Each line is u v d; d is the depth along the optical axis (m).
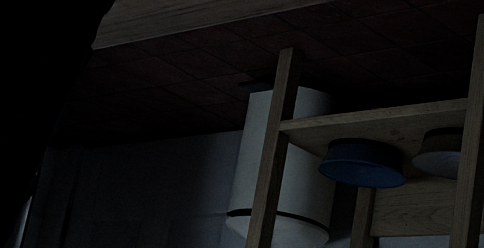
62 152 4.021
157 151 3.693
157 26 0.339
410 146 2.724
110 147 3.857
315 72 2.969
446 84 2.896
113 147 3.846
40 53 0.121
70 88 0.121
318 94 3.000
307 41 2.791
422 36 2.654
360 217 2.983
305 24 2.702
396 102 3.069
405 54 2.764
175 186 3.584
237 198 2.974
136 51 3.044
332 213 3.133
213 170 3.495
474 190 2.363
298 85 2.997
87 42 0.125
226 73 3.084
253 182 2.950
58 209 3.905
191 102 3.353
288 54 2.837
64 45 0.123
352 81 2.983
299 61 2.847
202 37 2.880
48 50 0.121
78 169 3.928
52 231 3.888
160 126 3.607
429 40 2.667
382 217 2.963
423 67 2.818
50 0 0.124
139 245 3.605
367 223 2.971
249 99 3.093
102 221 3.772
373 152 2.716
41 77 0.120
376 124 2.623
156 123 3.585
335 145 2.764
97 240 3.754
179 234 3.508
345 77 2.966
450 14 2.523
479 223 2.365
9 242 2.782
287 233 2.927
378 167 2.864
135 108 3.484
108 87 3.354
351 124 2.651
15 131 0.115
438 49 2.706
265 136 2.798
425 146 2.581
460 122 2.520
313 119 2.715
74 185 3.914
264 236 2.715
